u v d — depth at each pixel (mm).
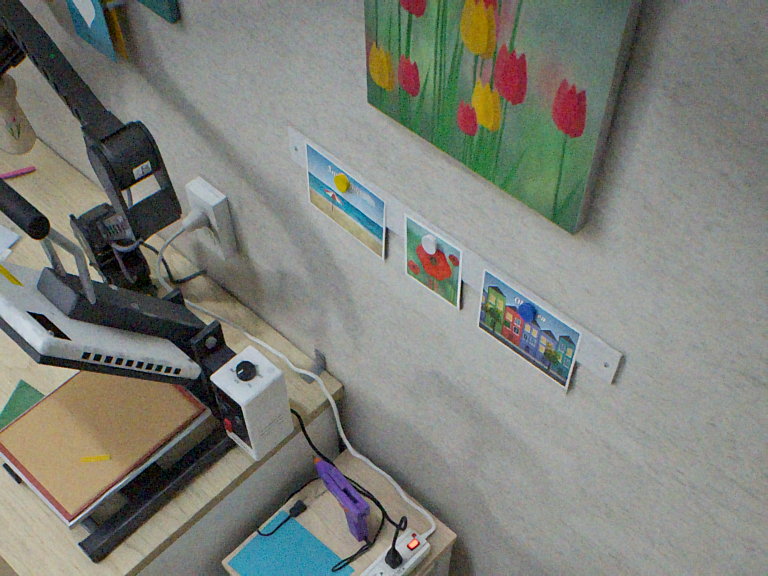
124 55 1247
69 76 1146
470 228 983
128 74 1343
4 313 1046
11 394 1541
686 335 849
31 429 1358
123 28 1258
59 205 1742
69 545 1405
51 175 1780
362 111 984
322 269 1305
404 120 913
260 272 1474
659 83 688
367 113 980
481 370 1168
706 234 752
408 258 1104
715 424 904
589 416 1057
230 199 1373
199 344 1335
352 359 1438
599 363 966
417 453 1499
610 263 859
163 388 1384
